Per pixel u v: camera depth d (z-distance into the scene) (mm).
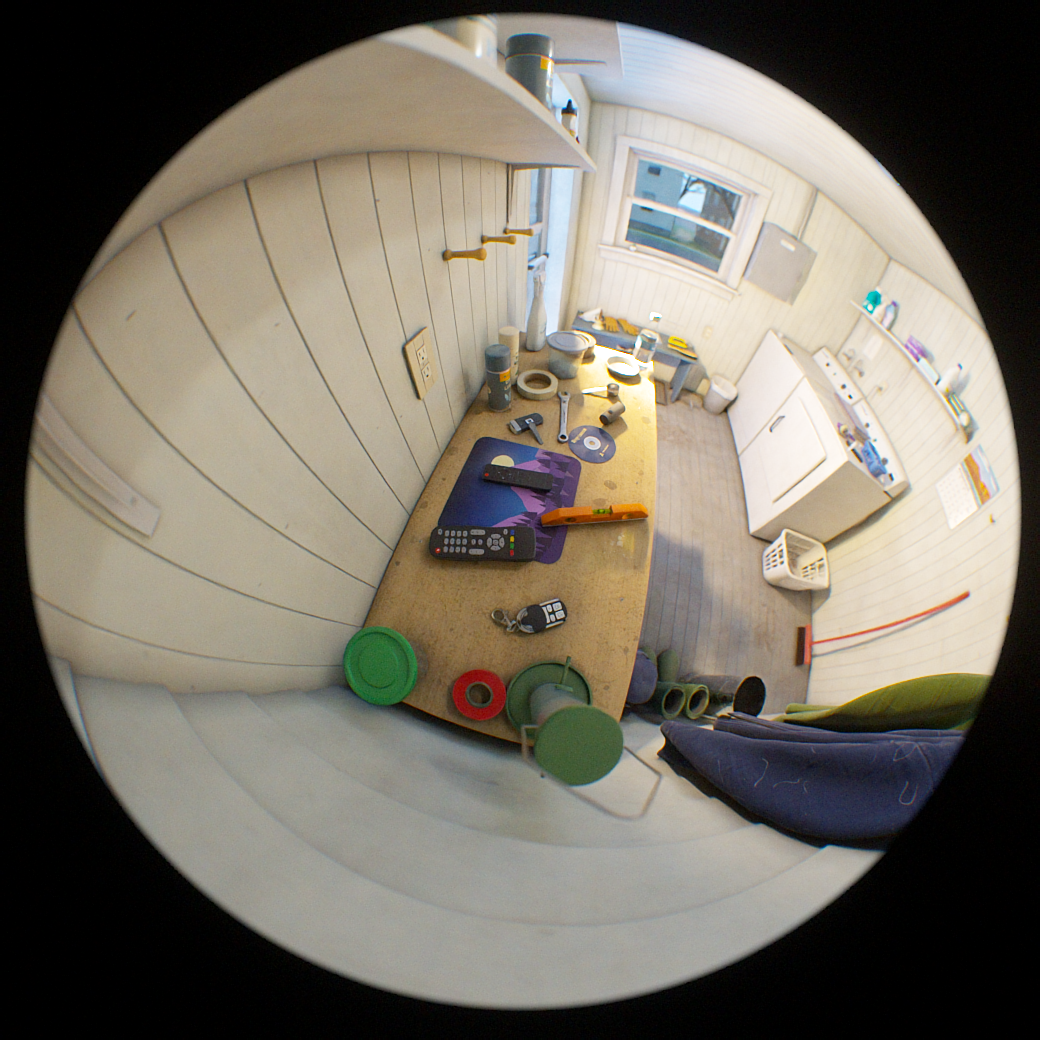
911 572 472
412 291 328
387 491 460
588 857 118
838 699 711
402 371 393
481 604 488
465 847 118
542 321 753
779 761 163
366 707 356
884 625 555
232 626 178
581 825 180
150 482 82
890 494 661
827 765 93
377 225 197
